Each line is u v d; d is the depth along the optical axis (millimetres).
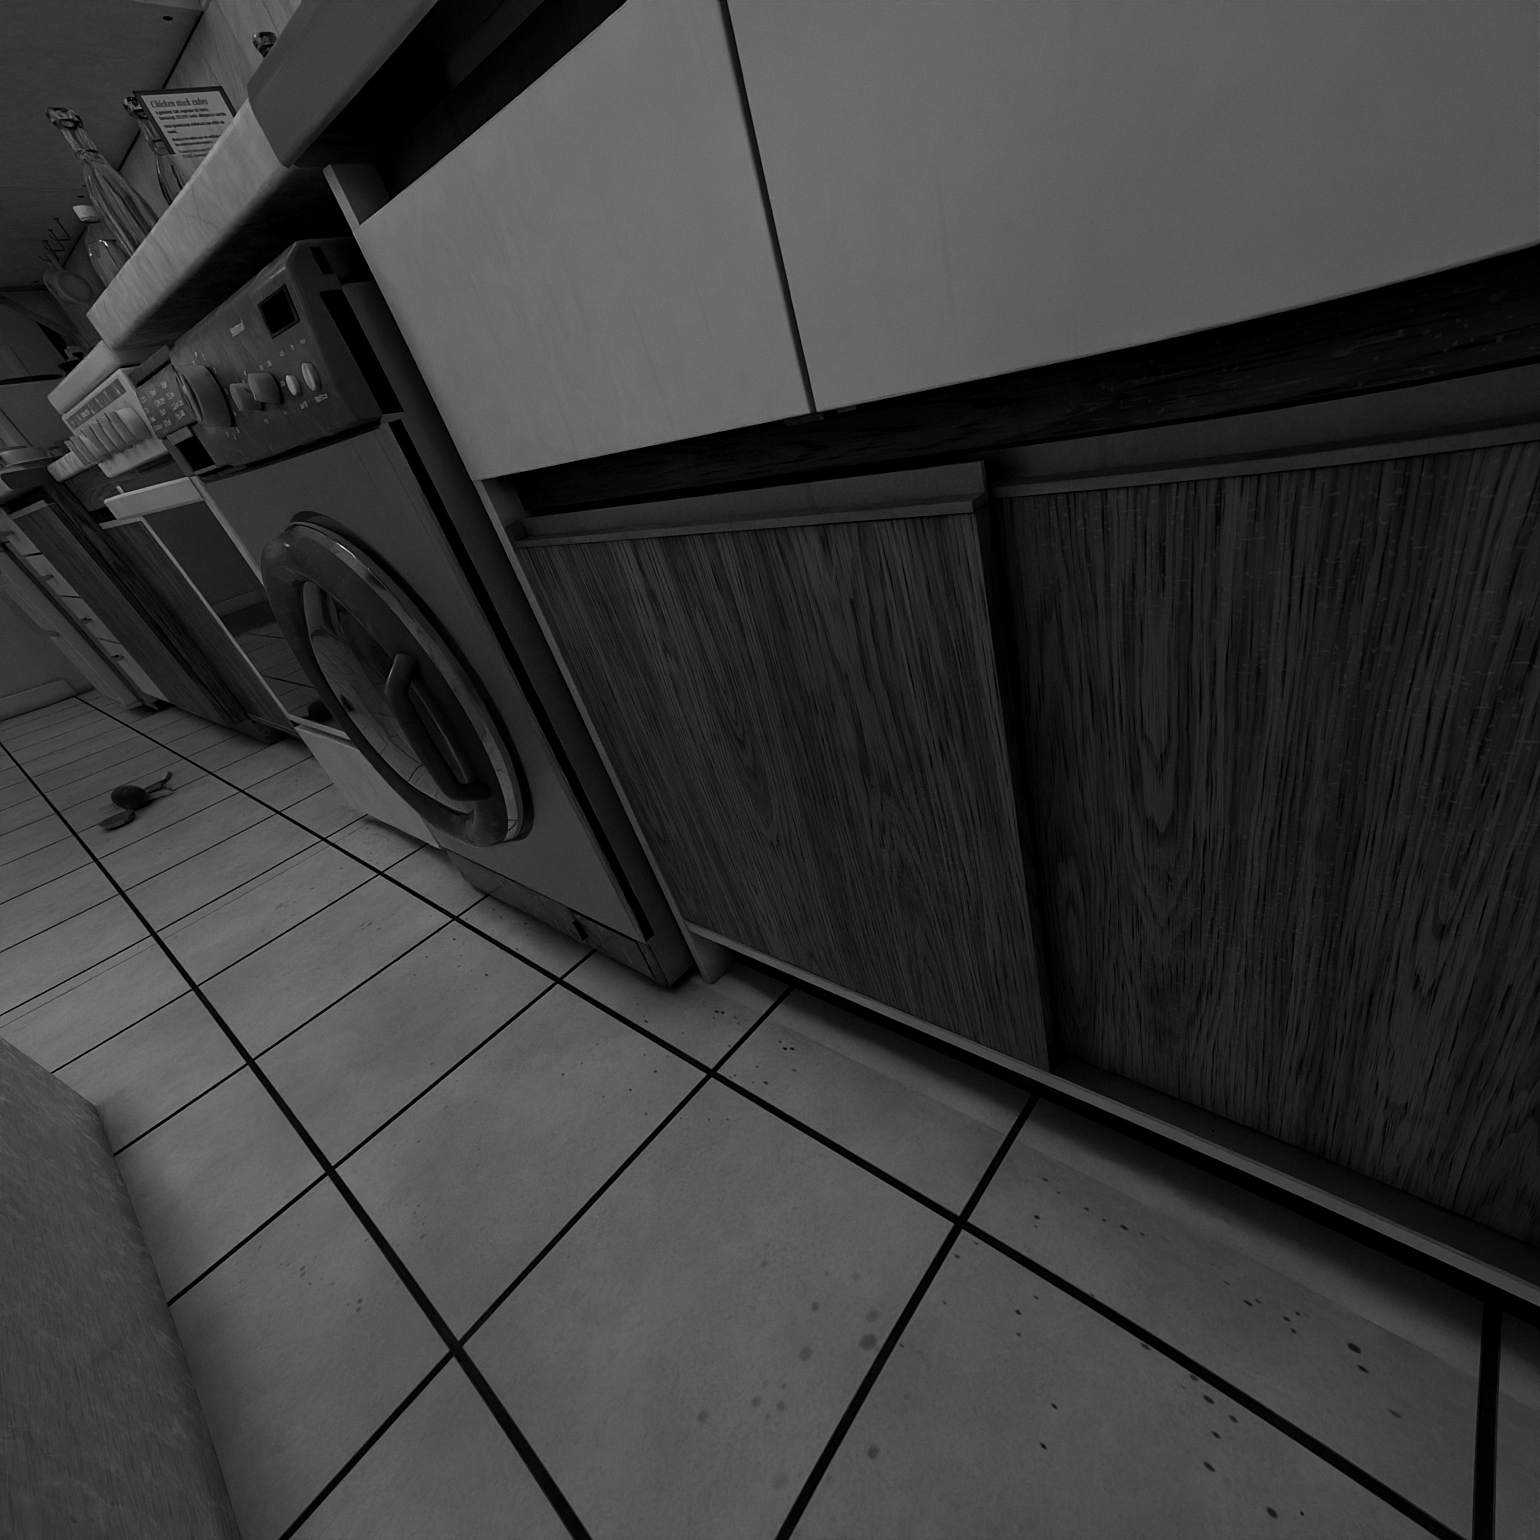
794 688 582
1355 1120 510
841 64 329
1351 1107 506
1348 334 299
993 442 407
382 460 682
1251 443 345
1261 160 268
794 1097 847
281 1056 1135
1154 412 352
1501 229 246
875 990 765
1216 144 272
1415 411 308
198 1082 1133
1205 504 359
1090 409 368
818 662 549
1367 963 440
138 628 2388
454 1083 997
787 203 374
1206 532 365
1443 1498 493
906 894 641
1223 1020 532
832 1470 567
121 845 2057
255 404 727
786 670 576
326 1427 687
